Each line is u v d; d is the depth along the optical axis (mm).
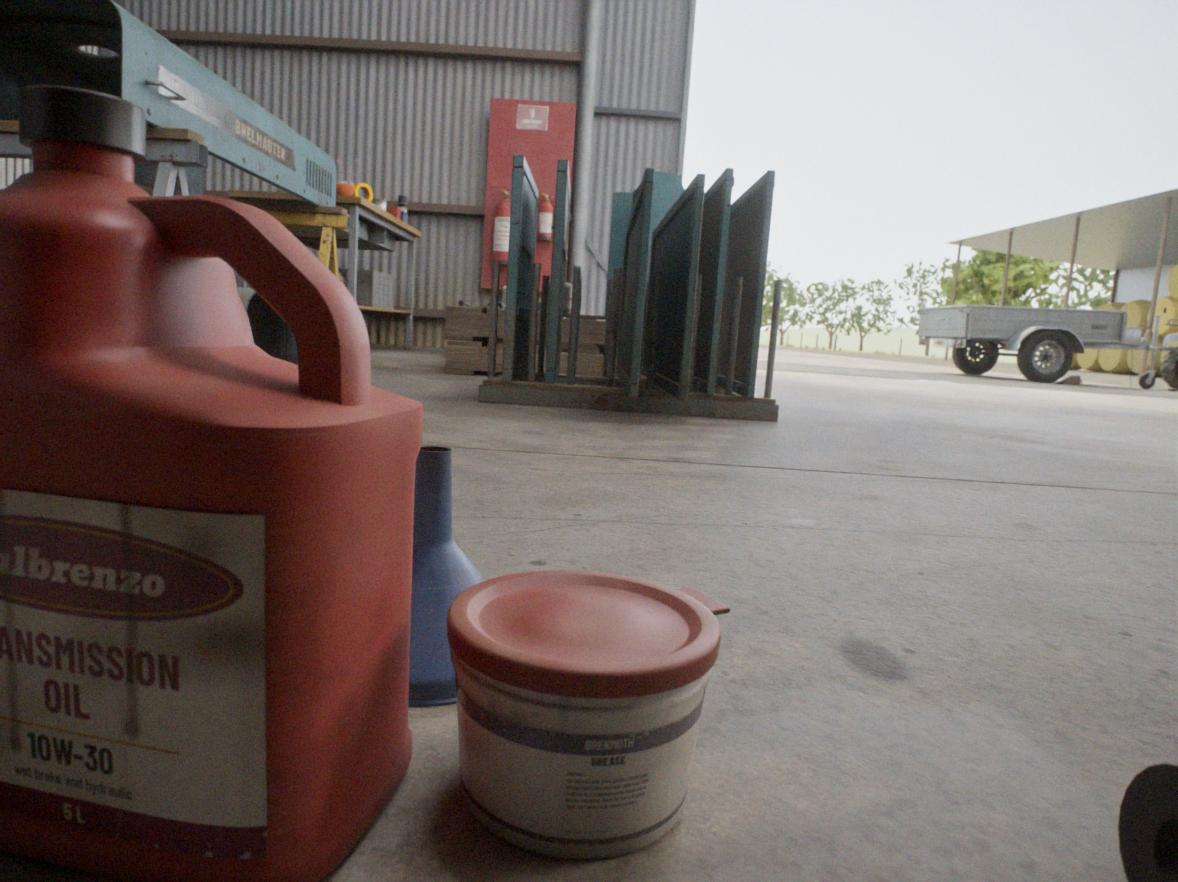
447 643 452
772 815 356
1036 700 493
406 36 5824
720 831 342
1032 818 363
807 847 334
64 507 262
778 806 364
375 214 4388
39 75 2385
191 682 264
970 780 395
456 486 1033
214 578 258
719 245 2068
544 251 5928
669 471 1256
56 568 266
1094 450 1989
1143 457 1906
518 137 5803
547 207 5756
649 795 319
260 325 3132
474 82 5865
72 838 282
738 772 391
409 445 330
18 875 282
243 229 293
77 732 275
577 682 294
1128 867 274
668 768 323
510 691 307
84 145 300
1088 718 471
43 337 263
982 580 756
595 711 299
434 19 5804
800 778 389
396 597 336
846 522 972
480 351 3210
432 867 307
